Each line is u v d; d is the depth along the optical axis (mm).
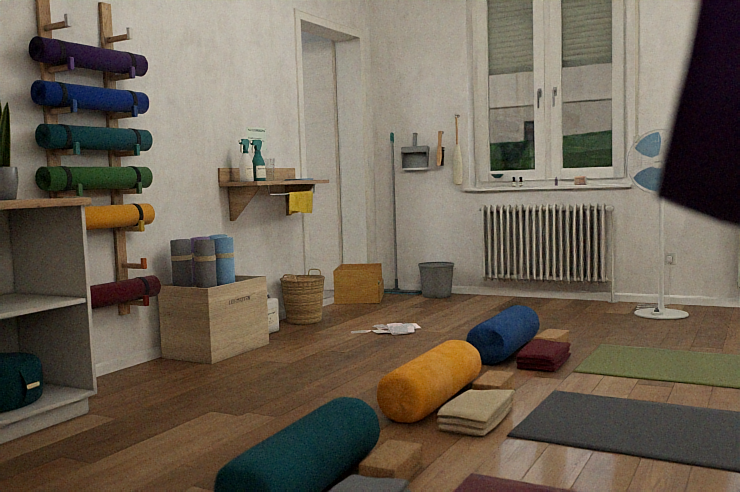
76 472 2391
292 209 4608
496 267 5561
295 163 5117
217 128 4391
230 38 4485
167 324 3919
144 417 2943
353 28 5762
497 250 5582
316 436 2133
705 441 2467
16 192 2999
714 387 3095
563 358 3569
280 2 4934
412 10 5831
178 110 4100
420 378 2746
